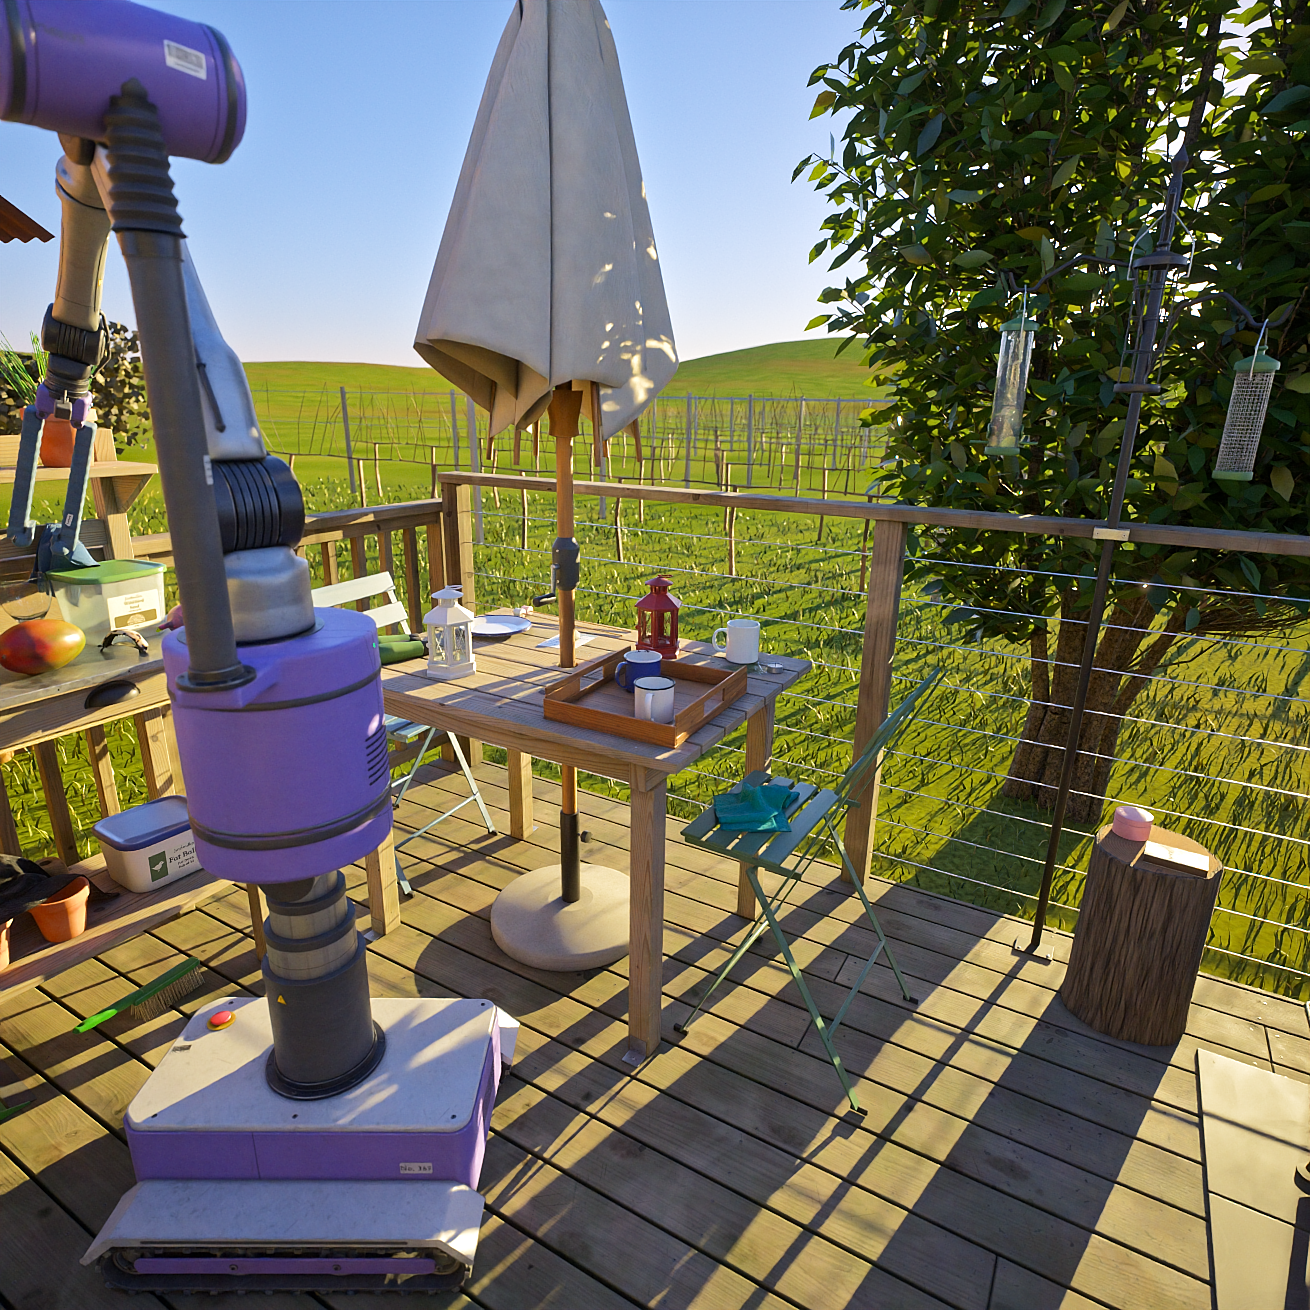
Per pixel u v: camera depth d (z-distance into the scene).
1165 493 2.519
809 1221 1.412
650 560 7.339
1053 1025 1.875
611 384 1.694
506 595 5.921
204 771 1.128
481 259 1.438
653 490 2.398
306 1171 1.322
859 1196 1.458
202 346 1.094
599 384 1.680
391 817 1.319
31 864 1.791
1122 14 2.019
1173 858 1.733
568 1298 1.286
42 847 2.591
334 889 1.325
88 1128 1.568
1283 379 2.125
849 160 2.506
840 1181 1.486
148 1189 1.307
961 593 2.443
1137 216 2.013
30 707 1.474
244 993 1.926
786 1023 1.862
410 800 2.855
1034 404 2.516
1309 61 1.848
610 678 1.869
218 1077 1.388
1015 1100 1.665
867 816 2.325
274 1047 1.384
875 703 2.228
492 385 1.801
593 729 1.605
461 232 1.448
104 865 1.935
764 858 1.612
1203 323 2.166
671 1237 1.382
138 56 0.802
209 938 2.118
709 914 2.251
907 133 2.319
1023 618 2.455
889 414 2.725
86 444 1.531
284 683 1.095
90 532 1.867
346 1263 1.272
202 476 0.924
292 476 1.148
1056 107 2.279
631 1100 1.650
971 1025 1.864
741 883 2.217
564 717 1.632
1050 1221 1.420
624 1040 1.805
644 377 1.822
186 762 1.149
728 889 2.367
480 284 1.434
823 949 2.115
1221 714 3.805
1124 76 2.287
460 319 1.425
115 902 1.796
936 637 5.069
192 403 0.901
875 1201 1.450
